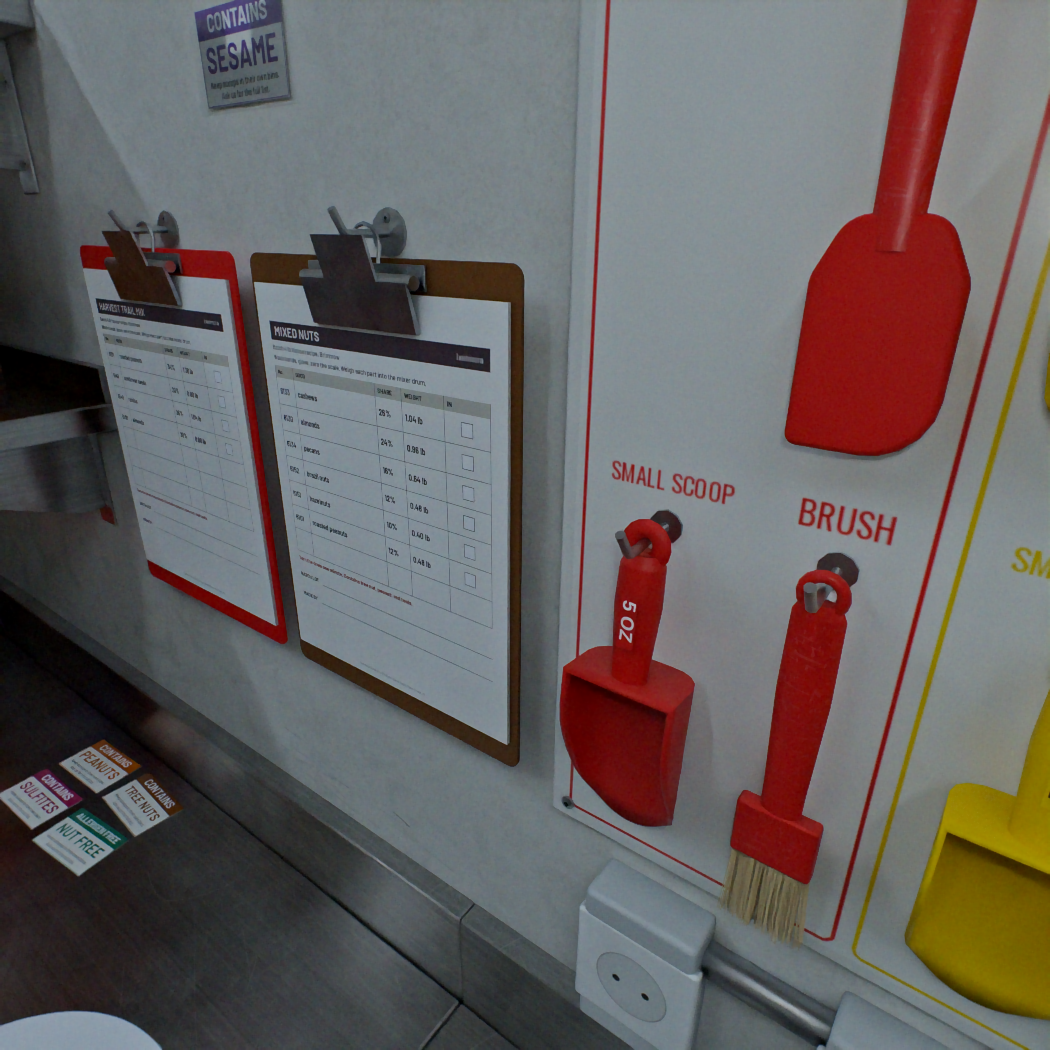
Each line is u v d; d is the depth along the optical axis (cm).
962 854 30.4
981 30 22.7
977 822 27.3
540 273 36.5
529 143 34.6
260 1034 58.5
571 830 48.7
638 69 29.4
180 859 74.6
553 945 54.2
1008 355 24.9
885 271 24.2
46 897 70.2
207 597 66.4
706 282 30.4
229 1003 60.8
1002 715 28.7
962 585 28.1
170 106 50.5
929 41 21.5
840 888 35.8
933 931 31.9
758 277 29.1
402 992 61.9
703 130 28.6
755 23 26.4
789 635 30.6
